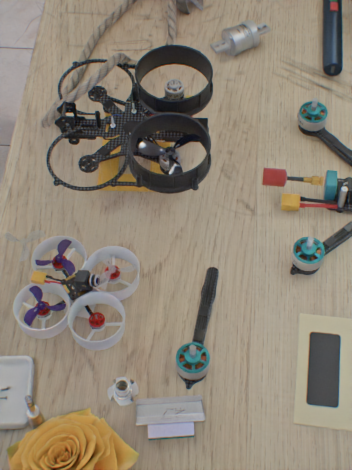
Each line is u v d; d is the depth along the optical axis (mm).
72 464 622
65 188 834
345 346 735
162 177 748
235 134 870
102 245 797
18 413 704
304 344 737
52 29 957
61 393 716
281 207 806
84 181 839
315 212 816
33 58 932
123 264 786
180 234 803
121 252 762
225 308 759
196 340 732
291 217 813
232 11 970
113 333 747
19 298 735
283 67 921
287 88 904
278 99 895
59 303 741
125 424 701
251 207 820
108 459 633
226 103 893
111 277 746
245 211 817
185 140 781
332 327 745
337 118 880
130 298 766
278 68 920
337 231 789
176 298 765
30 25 2204
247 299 764
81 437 638
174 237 801
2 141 1992
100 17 966
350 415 701
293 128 873
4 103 2057
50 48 940
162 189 760
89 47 928
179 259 788
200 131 779
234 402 710
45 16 968
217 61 927
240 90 903
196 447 690
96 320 721
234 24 958
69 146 863
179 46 830
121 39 947
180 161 851
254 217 813
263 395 714
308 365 724
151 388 718
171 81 826
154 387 719
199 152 857
